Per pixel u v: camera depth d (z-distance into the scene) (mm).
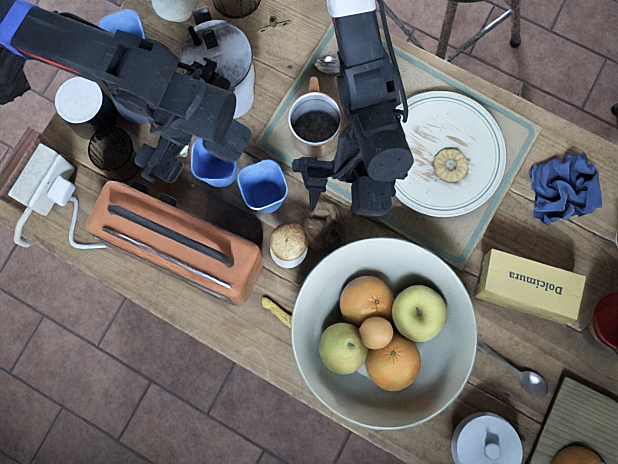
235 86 1389
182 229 1392
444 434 1412
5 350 2392
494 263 1398
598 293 1456
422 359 1429
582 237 1482
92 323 2397
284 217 1522
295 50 1604
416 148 1528
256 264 1400
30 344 2393
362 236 1505
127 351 2372
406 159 1306
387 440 1415
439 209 1490
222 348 1470
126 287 1507
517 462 1327
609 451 1374
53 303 2419
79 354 2377
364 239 1406
